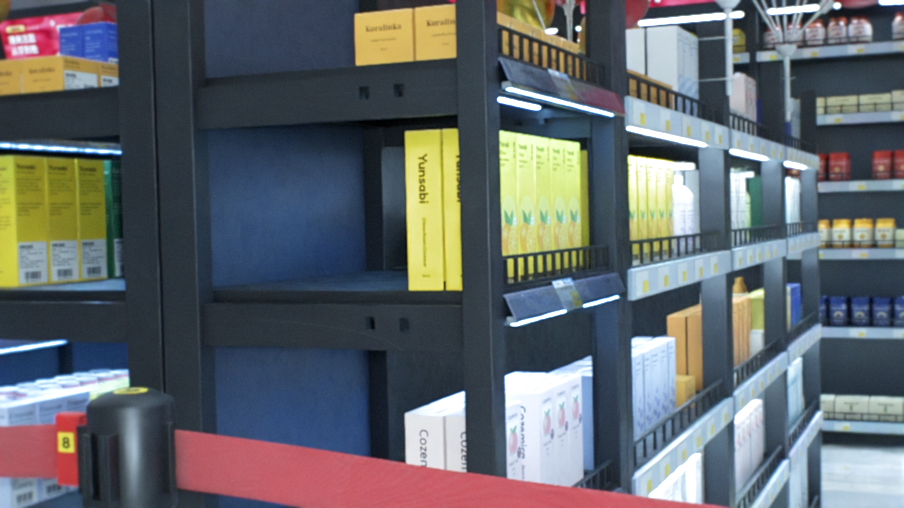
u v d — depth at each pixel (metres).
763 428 3.135
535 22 3.993
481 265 1.167
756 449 2.944
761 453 3.013
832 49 5.230
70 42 1.699
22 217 1.526
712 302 2.319
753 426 2.911
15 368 3.575
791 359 3.109
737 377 2.482
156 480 0.962
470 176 1.167
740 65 5.628
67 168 1.603
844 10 5.575
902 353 5.536
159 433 0.964
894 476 4.695
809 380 3.770
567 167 1.489
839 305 5.302
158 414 0.964
